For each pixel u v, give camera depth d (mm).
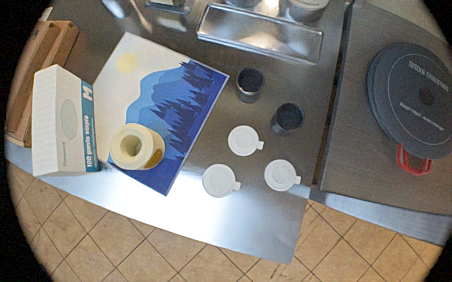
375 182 425
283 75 460
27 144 406
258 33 472
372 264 1231
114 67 458
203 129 441
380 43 475
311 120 445
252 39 469
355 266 1229
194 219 414
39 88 328
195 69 457
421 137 412
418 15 461
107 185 423
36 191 1289
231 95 452
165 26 478
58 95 334
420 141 410
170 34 475
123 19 482
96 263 1225
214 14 480
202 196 421
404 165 401
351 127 443
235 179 426
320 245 1252
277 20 475
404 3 450
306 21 471
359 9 489
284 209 417
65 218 1266
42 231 1247
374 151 435
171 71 456
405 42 465
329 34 476
